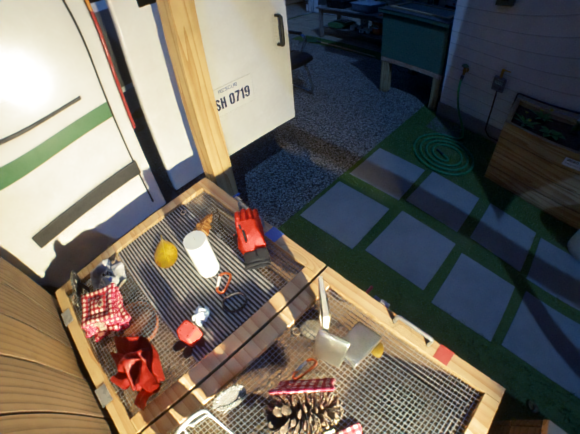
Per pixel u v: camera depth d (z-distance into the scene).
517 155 1.861
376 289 1.679
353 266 1.793
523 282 1.563
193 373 0.750
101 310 0.811
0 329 0.575
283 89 1.718
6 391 0.488
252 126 1.701
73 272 0.908
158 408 0.677
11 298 0.688
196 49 0.899
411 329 0.787
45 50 0.735
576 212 1.711
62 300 0.911
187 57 0.892
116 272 0.950
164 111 1.262
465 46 2.164
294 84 3.360
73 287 0.866
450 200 2.066
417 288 1.652
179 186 1.543
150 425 0.660
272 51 1.507
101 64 0.892
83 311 0.808
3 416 0.457
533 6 1.672
